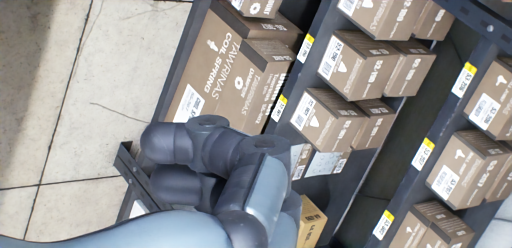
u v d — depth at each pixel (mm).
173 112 2158
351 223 2274
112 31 2055
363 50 1694
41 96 2042
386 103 2053
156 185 279
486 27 1400
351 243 2278
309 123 1793
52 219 2339
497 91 1428
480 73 1435
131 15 2061
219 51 2011
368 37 1768
